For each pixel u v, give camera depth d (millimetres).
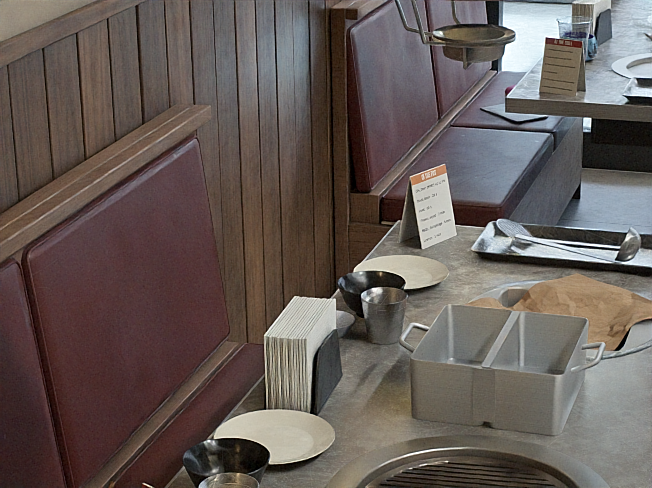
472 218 4212
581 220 5439
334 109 4230
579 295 2782
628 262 2913
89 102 2882
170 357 3082
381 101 4368
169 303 3091
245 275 3730
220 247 3556
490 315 2480
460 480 2166
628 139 4222
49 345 2651
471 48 1855
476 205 4201
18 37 2610
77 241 2745
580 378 2403
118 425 2863
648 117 3974
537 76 4277
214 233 3303
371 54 4292
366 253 4337
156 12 3120
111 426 2834
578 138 5510
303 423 2299
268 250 3864
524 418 2274
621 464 2185
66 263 2704
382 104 4377
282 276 3985
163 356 3053
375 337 2587
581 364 2396
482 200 4228
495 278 2864
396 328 2581
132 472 2818
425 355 2386
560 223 5414
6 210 2611
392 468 2209
